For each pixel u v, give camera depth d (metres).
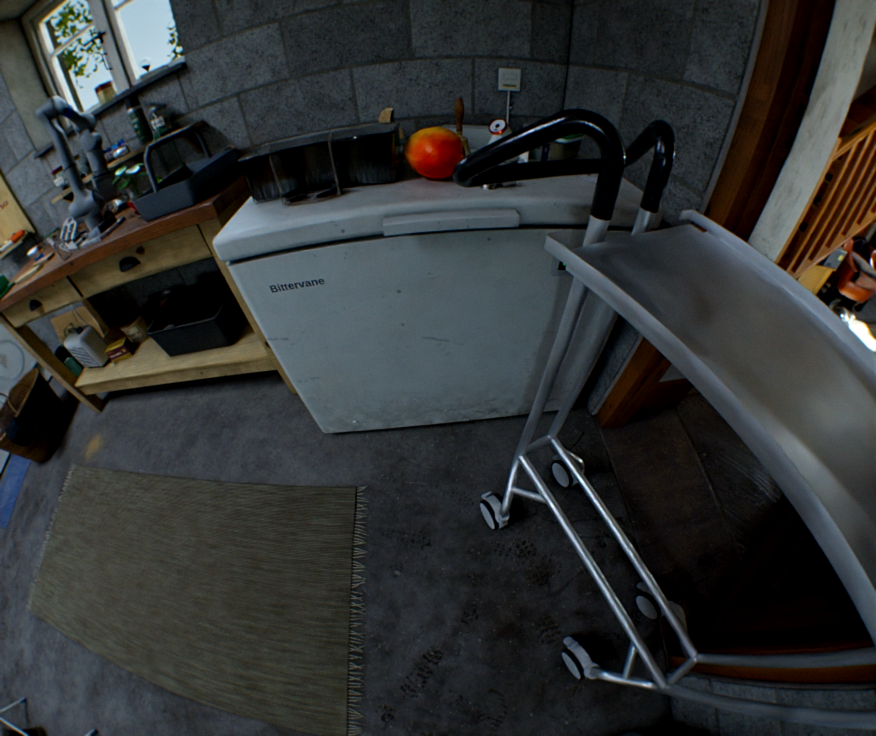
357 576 0.906
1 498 0.969
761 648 0.377
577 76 0.816
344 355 0.868
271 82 0.836
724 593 0.717
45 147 0.671
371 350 0.862
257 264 0.619
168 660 0.675
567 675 0.673
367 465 1.147
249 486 1.097
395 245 0.625
